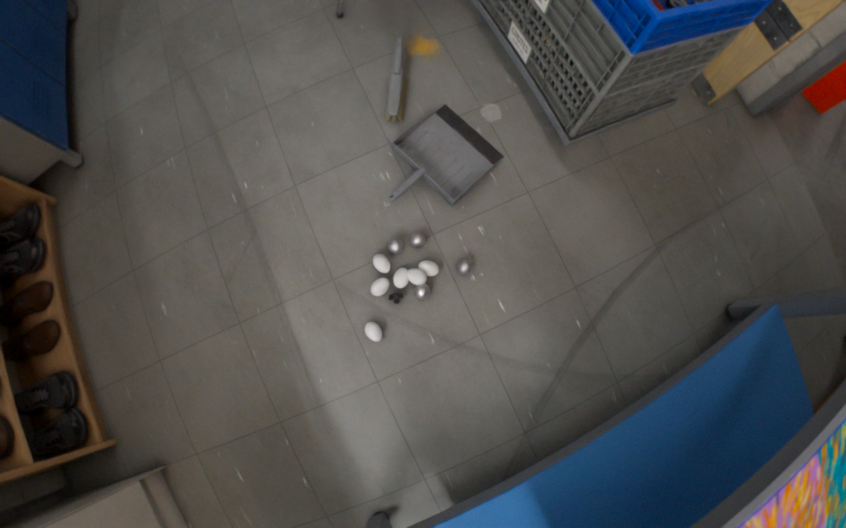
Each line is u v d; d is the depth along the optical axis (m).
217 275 1.107
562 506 0.789
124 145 1.175
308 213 1.133
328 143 1.166
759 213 1.137
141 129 1.182
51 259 1.045
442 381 1.064
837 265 1.110
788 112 1.204
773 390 0.820
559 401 1.054
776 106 1.169
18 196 0.988
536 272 1.108
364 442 1.038
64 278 1.104
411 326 1.086
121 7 1.281
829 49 0.769
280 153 1.162
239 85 1.201
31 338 0.945
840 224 1.135
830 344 1.065
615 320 1.087
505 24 1.050
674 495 0.786
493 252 1.116
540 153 1.161
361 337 1.082
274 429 1.042
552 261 1.112
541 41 0.924
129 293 1.098
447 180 1.143
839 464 0.348
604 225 1.128
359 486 1.019
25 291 0.973
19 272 1.001
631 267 1.110
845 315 1.080
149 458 1.020
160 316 1.088
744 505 0.375
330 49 1.218
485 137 1.168
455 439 1.040
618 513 0.783
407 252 1.116
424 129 1.167
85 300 1.093
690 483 0.790
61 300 1.035
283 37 1.229
